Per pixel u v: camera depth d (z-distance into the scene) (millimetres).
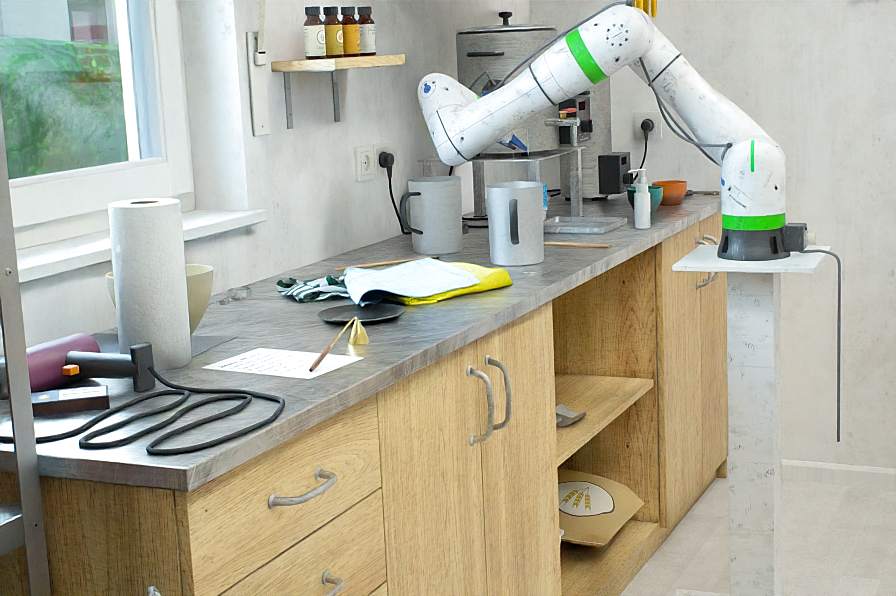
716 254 3108
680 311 3777
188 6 2978
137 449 1786
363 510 2156
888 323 4173
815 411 4313
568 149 3722
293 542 1968
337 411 2028
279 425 1884
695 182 4334
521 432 2747
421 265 2844
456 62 3956
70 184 2655
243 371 2185
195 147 3037
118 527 1783
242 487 1844
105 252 2535
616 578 3409
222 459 1763
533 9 4445
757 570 3152
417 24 3722
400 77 3643
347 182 3406
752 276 3031
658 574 3664
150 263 2176
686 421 3874
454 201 3271
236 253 2976
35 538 1766
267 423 1873
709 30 4229
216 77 2982
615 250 3218
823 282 4229
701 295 3973
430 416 2363
